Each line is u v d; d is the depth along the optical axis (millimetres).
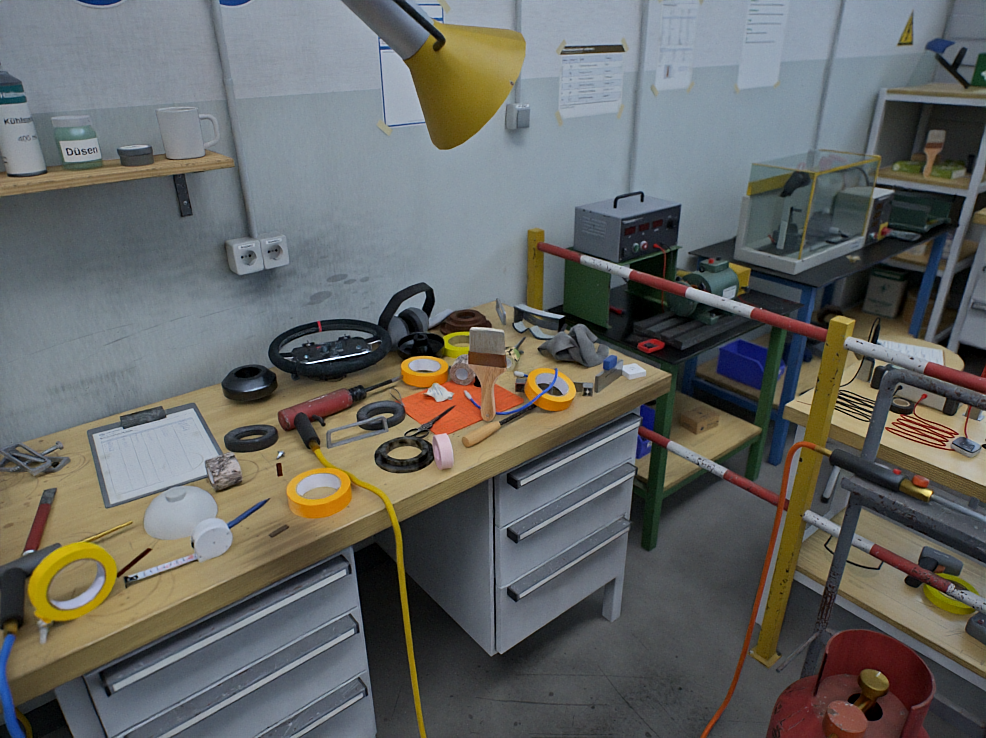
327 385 1709
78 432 1521
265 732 1323
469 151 2017
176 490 1223
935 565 1885
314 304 1867
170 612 1061
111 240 1500
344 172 1791
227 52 1500
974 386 1353
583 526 1789
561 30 2078
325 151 1739
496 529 1583
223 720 1247
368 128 1792
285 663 1251
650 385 1698
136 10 1386
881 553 1614
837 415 1730
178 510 1204
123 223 1504
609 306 2412
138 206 1511
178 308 1641
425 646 2047
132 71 1418
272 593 1202
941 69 3773
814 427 1645
